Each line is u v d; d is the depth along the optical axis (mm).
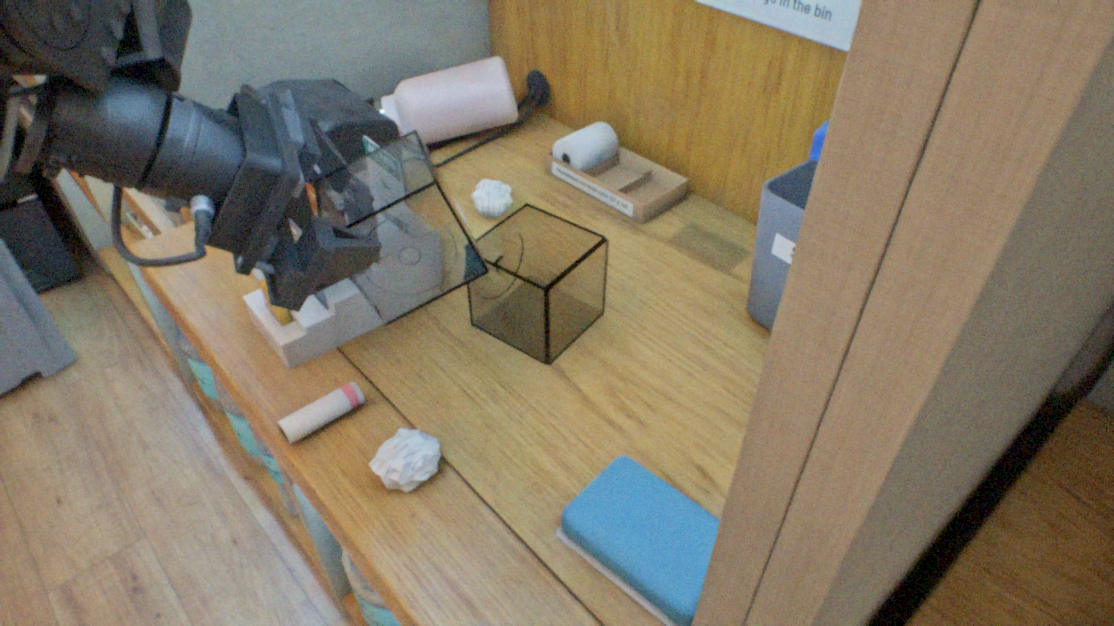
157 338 1755
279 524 1459
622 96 741
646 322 582
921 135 121
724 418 508
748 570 222
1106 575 421
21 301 1639
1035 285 171
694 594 382
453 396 523
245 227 392
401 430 473
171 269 631
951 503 385
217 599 1341
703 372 541
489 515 449
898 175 128
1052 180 119
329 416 494
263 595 1347
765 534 207
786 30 565
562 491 463
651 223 686
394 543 435
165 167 369
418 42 801
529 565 424
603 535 408
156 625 1305
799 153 612
